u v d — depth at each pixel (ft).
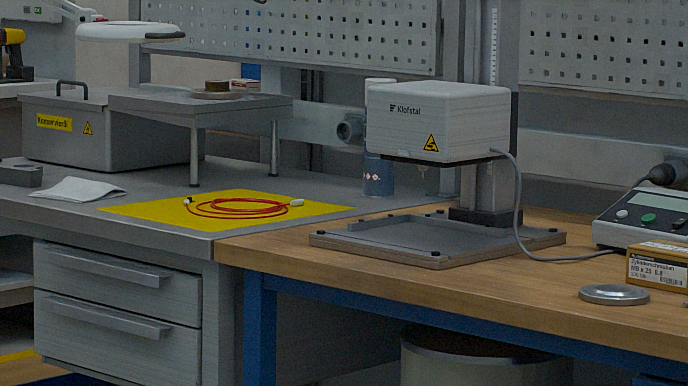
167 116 12.232
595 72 11.089
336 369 11.639
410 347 10.275
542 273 9.483
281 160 13.463
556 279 9.332
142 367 11.055
